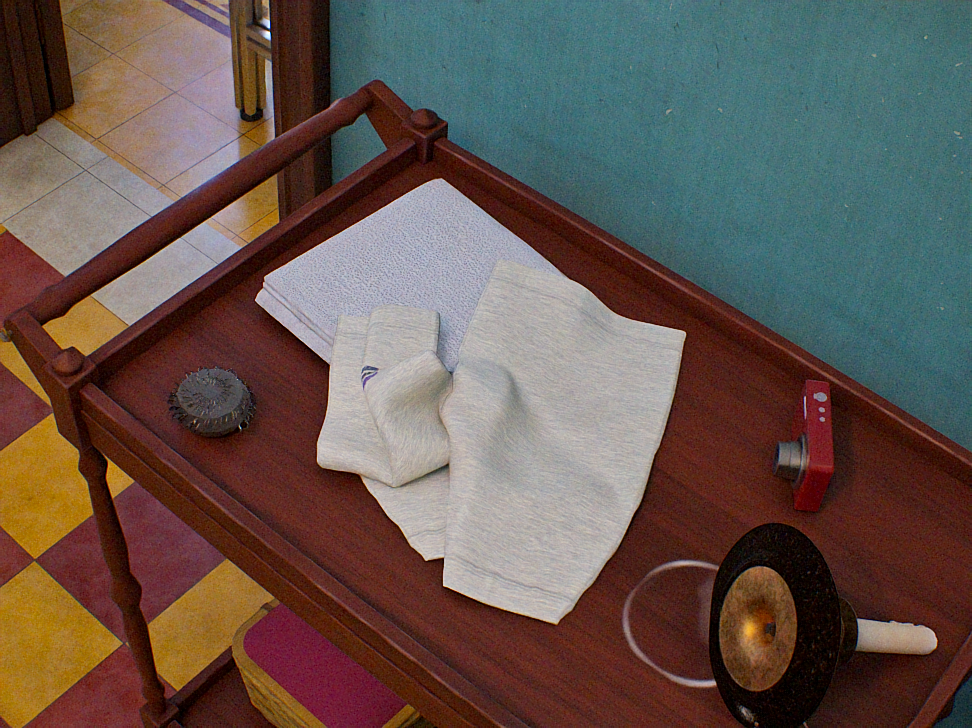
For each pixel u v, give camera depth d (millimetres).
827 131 1092
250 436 1086
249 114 2552
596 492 1055
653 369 1156
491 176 1283
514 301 1153
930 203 1062
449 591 1002
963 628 1003
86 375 1075
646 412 1120
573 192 1335
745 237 1218
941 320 1119
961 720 1382
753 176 1172
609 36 1190
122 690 1760
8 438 2029
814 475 1036
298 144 1273
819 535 1056
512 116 1331
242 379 1125
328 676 1429
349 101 1314
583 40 1213
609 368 1154
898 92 1024
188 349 1143
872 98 1044
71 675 1768
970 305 1090
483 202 1291
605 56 1207
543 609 990
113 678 1771
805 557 888
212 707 1539
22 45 2380
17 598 1841
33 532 1918
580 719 937
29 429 2044
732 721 942
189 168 2473
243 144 2528
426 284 1167
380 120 1341
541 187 1361
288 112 1544
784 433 1125
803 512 1071
